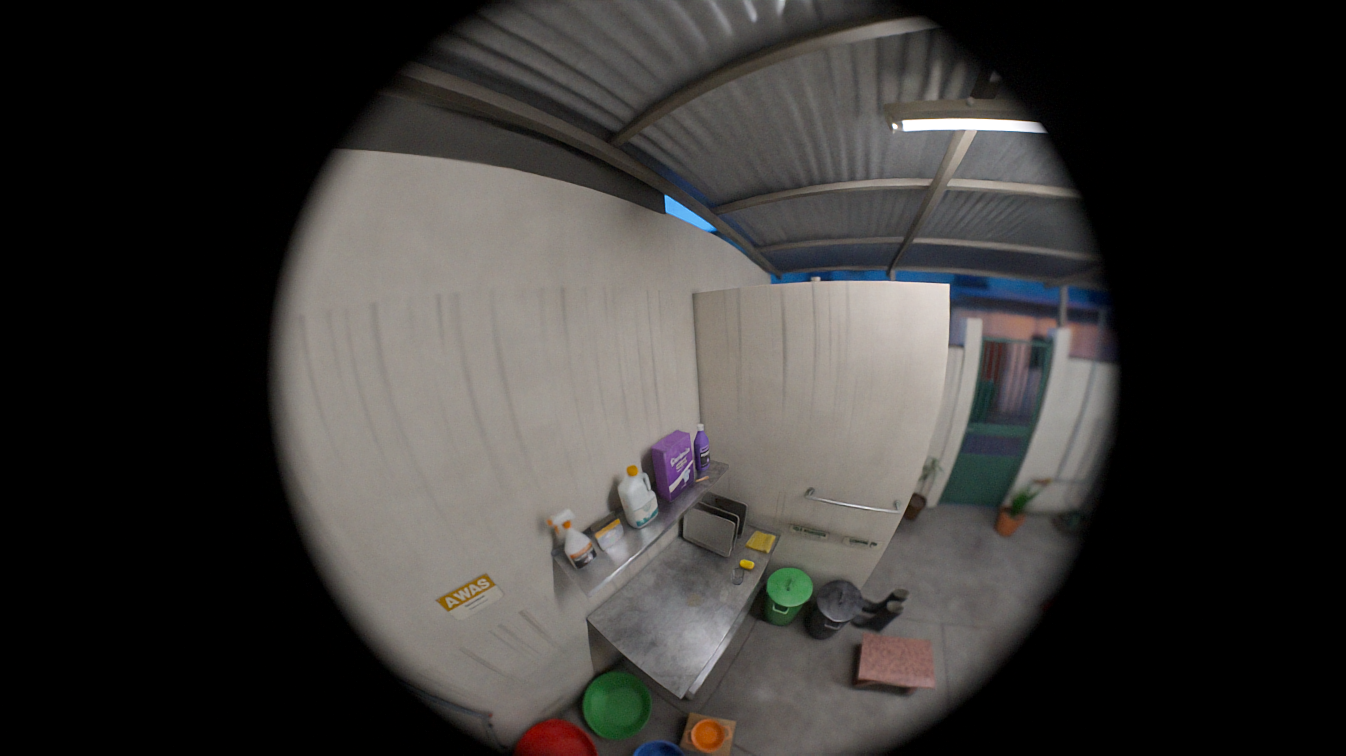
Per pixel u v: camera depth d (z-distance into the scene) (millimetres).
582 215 707
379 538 202
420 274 325
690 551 1218
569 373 758
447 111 211
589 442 836
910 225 1039
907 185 645
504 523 533
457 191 342
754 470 1338
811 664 735
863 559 989
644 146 713
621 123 568
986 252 902
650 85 406
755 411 1259
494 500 518
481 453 502
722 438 1423
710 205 1271
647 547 777
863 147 571
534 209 555
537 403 663
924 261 1521
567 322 734
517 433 604
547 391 692
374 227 192
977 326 1239
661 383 1161
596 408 860
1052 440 732
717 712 532
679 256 1204
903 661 451
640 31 216
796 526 1231
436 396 397
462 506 428
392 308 278
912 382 770
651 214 990
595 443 859
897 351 791
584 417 817
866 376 895
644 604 851
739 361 1252
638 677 756
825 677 620
